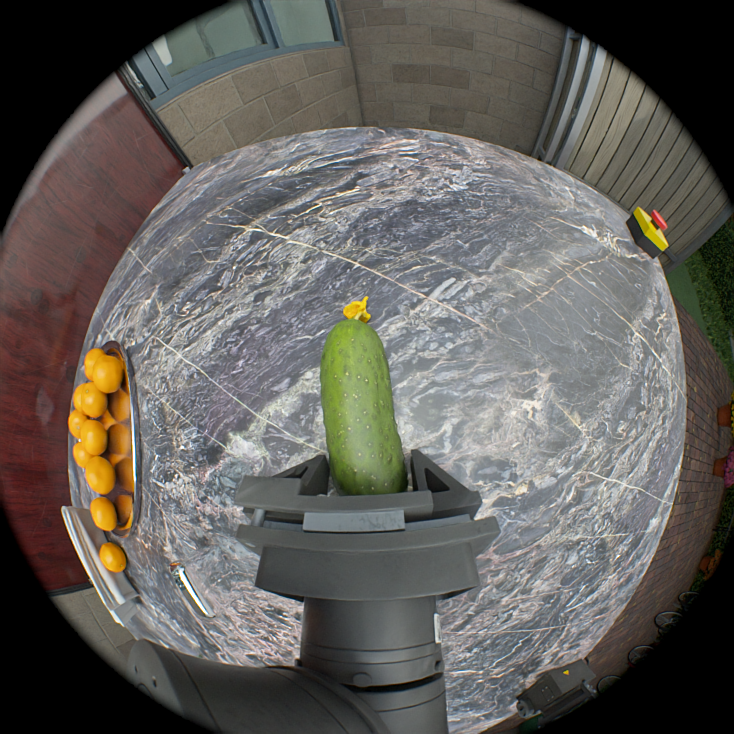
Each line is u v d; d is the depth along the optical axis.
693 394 0.625
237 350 0.201
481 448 0.161
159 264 0.266
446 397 0.173
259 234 0.238
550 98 0.451
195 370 0.202
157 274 0.259
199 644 0.106
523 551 0.133
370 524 0.076
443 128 1.166
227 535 0.160
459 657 0.101
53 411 0.179
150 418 0.197
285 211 0.243
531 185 0.225
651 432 0.131
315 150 0.288
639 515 0.109
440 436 0.166
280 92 0.501
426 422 0.170
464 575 0.054
